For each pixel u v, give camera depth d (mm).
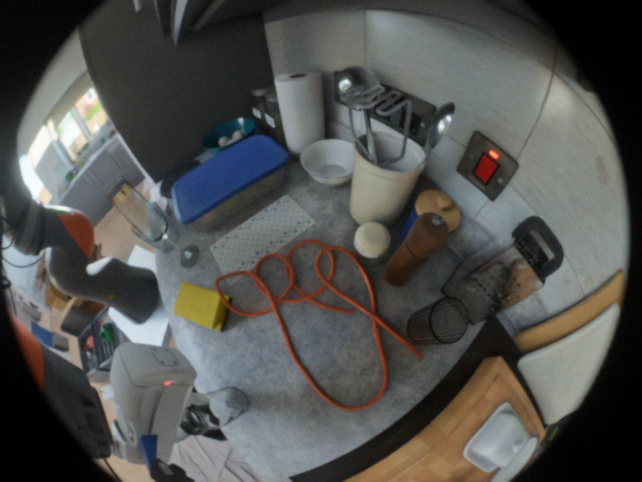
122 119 335
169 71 340
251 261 379
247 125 589
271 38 412
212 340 300
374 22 189
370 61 267
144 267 571
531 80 68
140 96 331
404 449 152
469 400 160
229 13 238
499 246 195
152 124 429
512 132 144
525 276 147
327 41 296
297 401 242
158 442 68
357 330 300
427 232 199
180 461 474
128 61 211
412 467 112
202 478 406
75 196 1301
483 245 278
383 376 253
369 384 249
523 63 61
